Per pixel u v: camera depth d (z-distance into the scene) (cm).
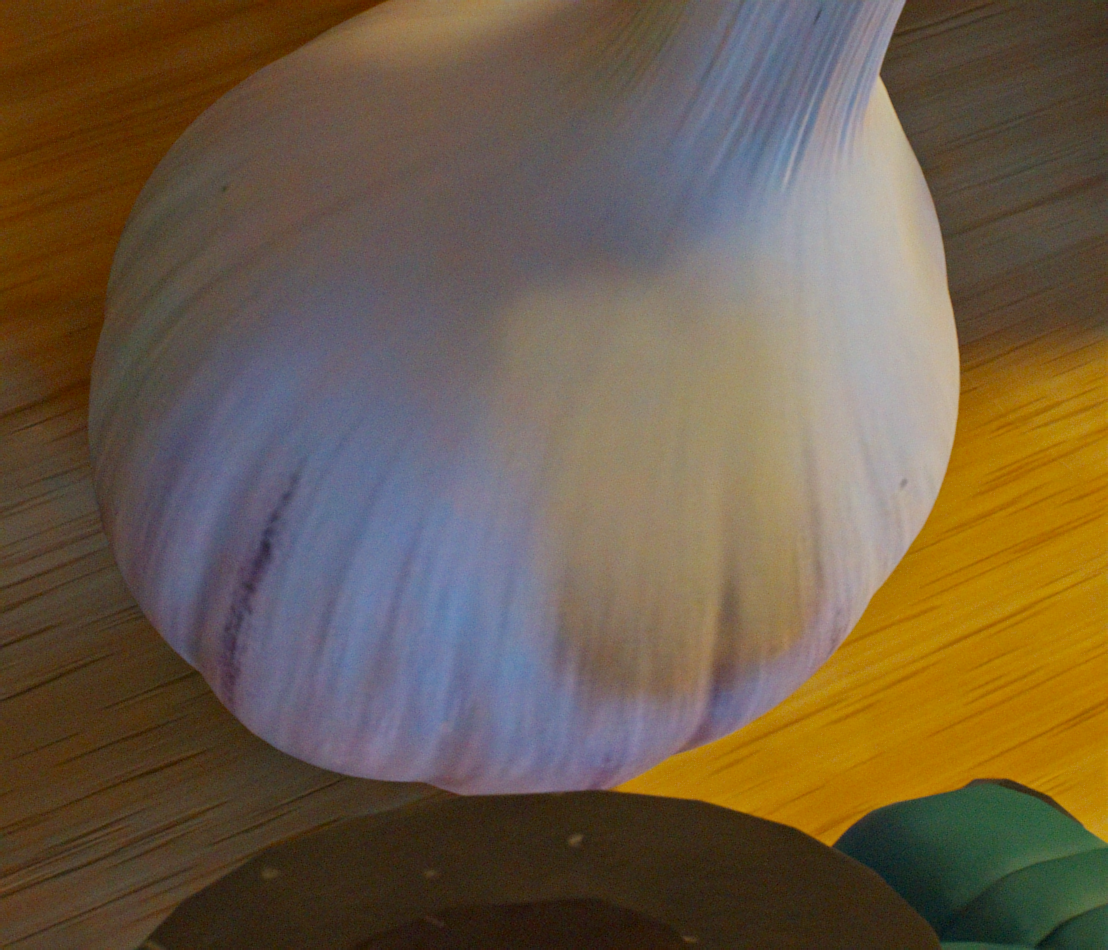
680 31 13.2
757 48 13.0
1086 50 21.5
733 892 5.9
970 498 19.4
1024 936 11.8
